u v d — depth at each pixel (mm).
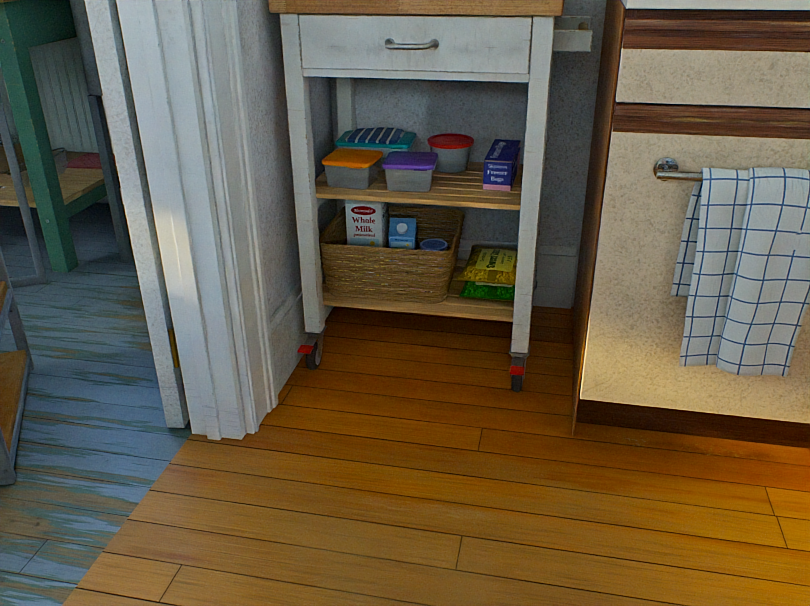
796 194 1197
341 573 1275
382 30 1463
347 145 1821
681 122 1260
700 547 1319
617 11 1339
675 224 1329
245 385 1569
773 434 1564
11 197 2398
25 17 2143
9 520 1398
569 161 1965
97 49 1265
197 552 1321
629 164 1298
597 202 1439
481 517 1391
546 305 2152
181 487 1475
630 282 1397
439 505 1421
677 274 1349
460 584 1250
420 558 1303
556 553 1310
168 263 1440
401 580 1260
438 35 1445
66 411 1713
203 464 1538
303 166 1632
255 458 1554
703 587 1239
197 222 1384
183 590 1246
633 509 1406
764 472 1496
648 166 1293
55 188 2307
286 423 1662
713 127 1247
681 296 1367
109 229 2751
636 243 1360
